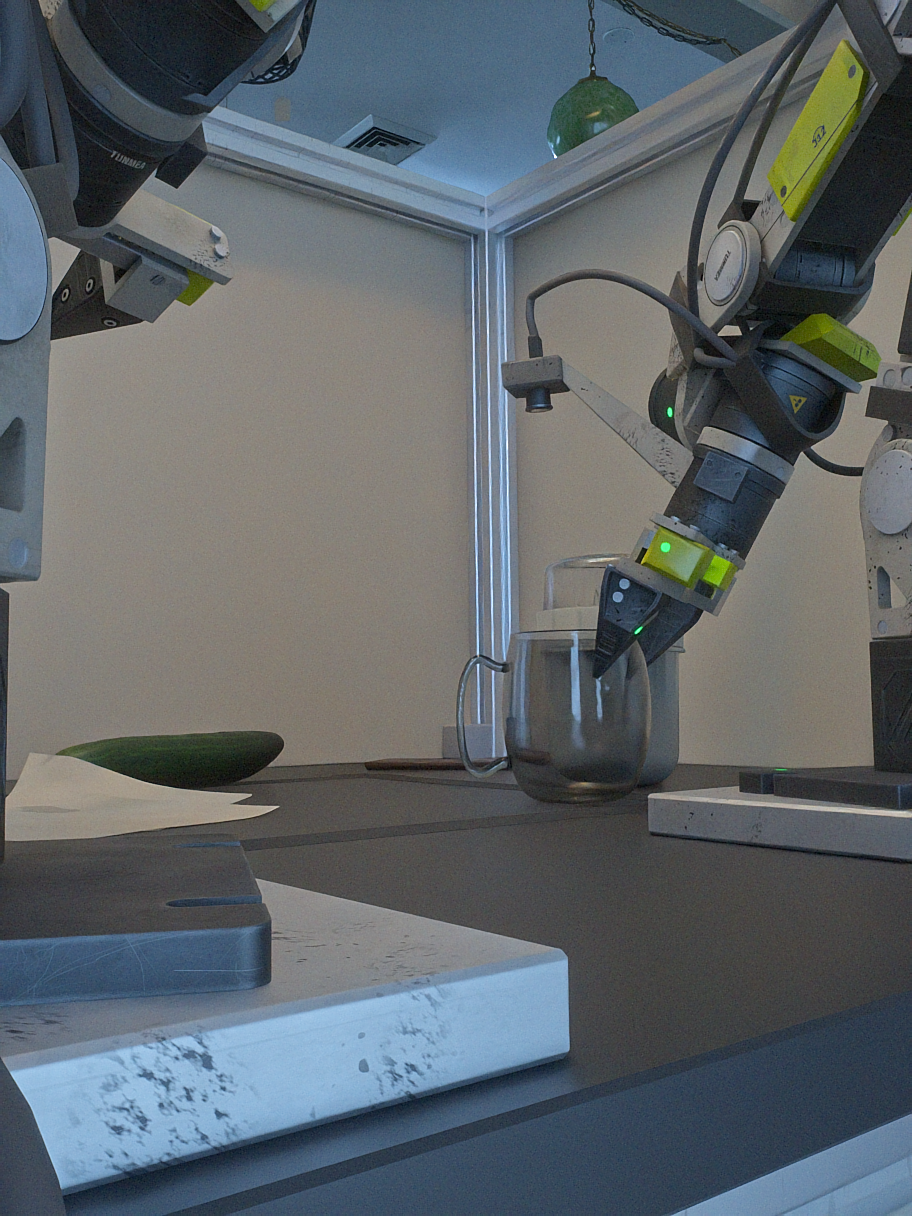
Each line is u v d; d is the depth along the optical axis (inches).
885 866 15.98
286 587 44.17
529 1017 7.29
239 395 43.50
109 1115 5.61
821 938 11.25
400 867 16.46
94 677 39.29
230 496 42.97
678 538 23.40
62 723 38.51
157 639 40.79
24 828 21.94
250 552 43.32
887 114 21.41
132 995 6.45
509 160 213.00
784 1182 8.61
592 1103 6.94
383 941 7.90
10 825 22.55
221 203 43.61
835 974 9.78
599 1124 6.96
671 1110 7.35
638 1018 8.50
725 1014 8.58
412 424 48.48
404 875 15.70
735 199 24.63
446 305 50.08
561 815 23.59
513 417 49.92
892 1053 8.91
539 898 13.73
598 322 46.31
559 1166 6.74
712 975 9.80
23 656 37.87
